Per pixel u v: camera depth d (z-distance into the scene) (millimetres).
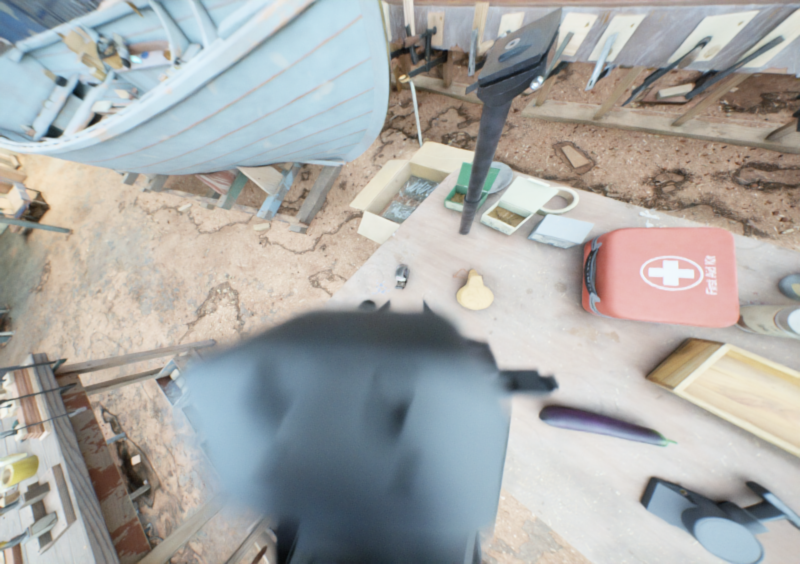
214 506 852
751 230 900
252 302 1662
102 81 1517
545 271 442
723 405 324
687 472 328
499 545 936
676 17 548
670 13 547
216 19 980
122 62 1390
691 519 298
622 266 341
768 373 317
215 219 1988
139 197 2528
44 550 643
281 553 58
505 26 727
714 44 546
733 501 310
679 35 567
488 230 495
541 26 126
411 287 522
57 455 743
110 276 2374
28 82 1776
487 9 723
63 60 1722
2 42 2588
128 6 1145
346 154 1094
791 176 897
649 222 407
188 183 2266
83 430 869
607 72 747
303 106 702
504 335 441
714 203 954
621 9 581
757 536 297
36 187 3717
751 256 356
